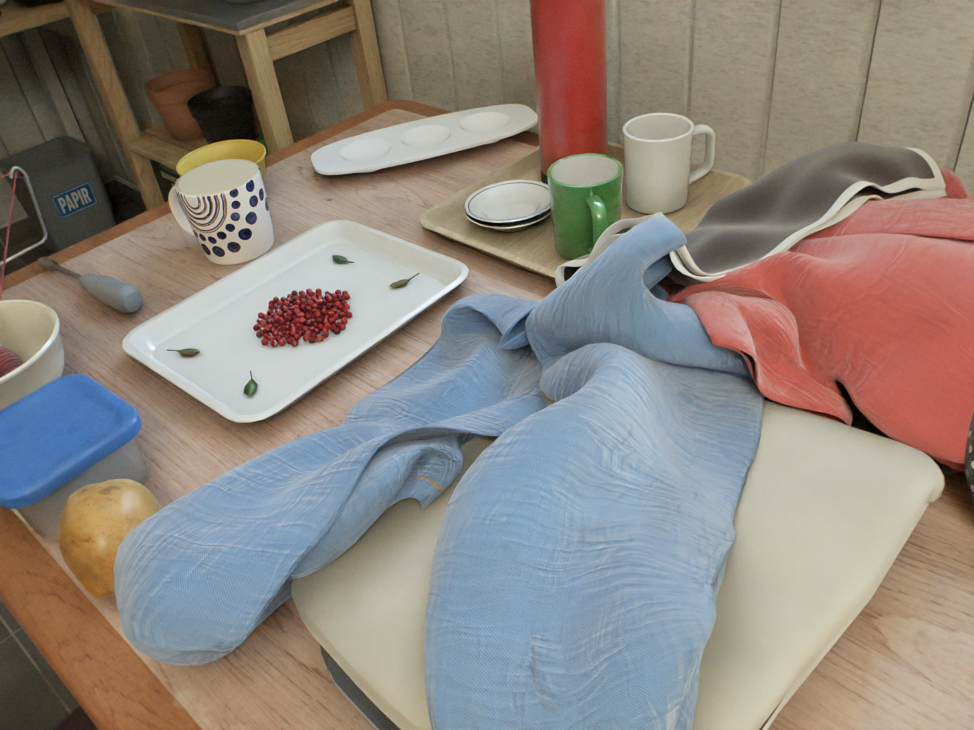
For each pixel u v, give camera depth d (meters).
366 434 0.650
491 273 0.928
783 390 0.628
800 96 1.050
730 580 0.495
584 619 0.413
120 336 0.904
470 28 1.375
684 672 0.383
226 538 0.518
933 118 0.955
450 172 1.142
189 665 0.572
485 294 0.795
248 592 0.489
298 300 0.899
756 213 0.801
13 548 0.676
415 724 0.451
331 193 1.128
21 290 1.006
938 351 0.574
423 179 1.133
